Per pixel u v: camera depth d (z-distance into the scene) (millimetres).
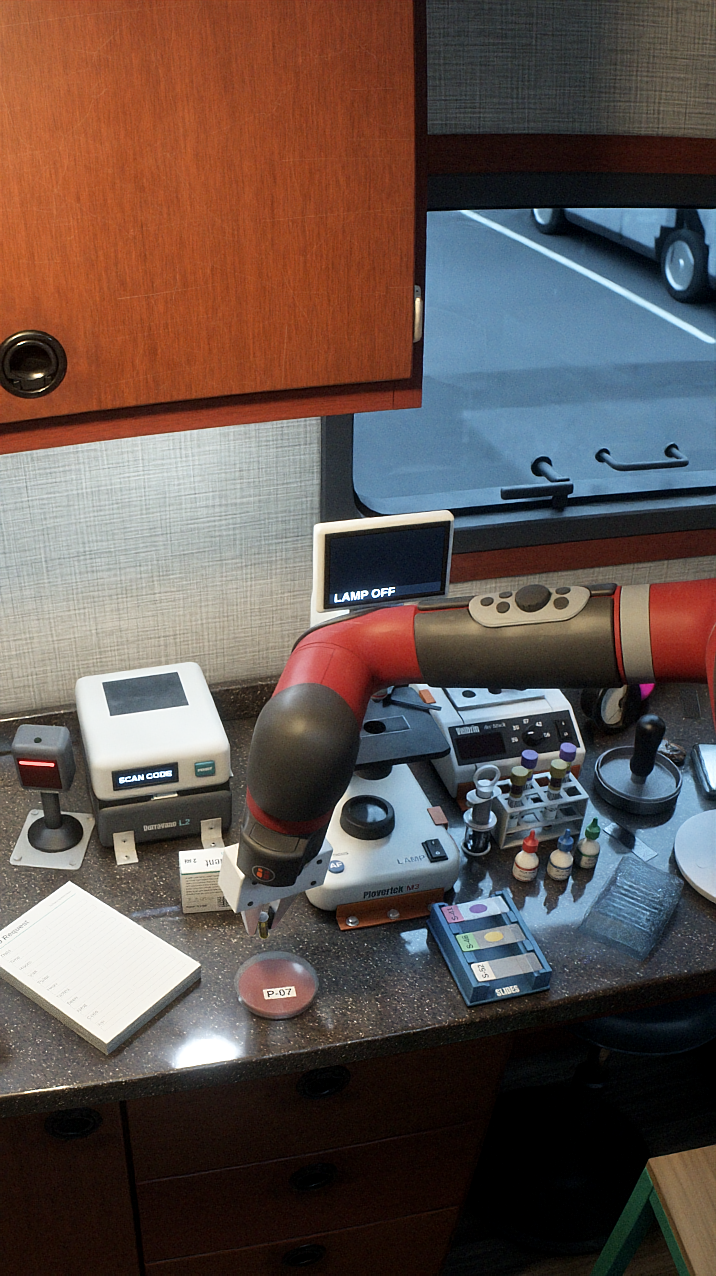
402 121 876
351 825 1357
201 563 1514
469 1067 1308
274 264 952
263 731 996
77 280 948
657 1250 1816
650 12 1083
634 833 1382
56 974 1286
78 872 1444
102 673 1609
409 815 1382
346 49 834
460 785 1450
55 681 1609
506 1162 1972
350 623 1054
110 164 886
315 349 1006
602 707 1525
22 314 963
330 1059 1205
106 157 882
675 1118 2020
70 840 1476
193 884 1337
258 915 1204
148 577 1520
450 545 1145
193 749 1381
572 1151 1892
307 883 1162
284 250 945
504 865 1368
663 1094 2067
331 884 1308
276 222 928
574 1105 1821
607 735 1541
